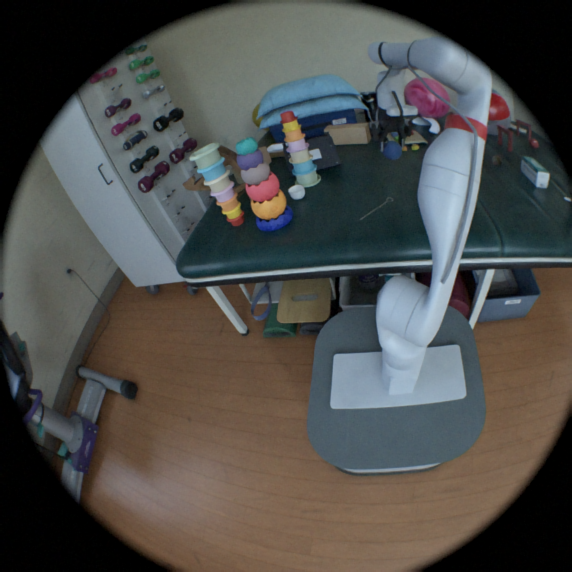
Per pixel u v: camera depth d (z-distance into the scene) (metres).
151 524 0.706
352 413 0.617
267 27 1.201
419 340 0.379
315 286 1.068
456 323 0.675
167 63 1.426
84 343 1.561
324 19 1.102
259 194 0.729
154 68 0.925
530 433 0.575
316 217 0.805
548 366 0.687
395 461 0.506
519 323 0.859
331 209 0.815
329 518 0.659
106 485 0.849
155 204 1.152
